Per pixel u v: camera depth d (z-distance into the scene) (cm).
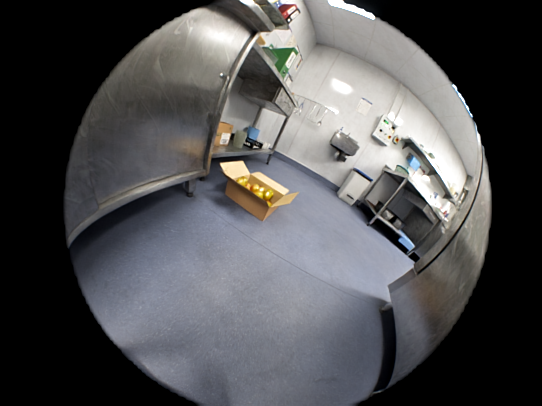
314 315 36.1
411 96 90.4
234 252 46.0
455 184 95.9
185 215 48.0
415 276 34.2
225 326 24.3
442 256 23.4
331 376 14.7
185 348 13.8
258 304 33.7
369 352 22.3
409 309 25.7
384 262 89.2
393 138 143.0
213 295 30.2
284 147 221.4
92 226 14.4
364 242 103.6
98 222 18.0
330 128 179.8
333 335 30.2
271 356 20.7
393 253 117.1
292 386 11.8
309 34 78.4
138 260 24.1
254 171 124.5
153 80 12.1
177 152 35.4
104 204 14.7
